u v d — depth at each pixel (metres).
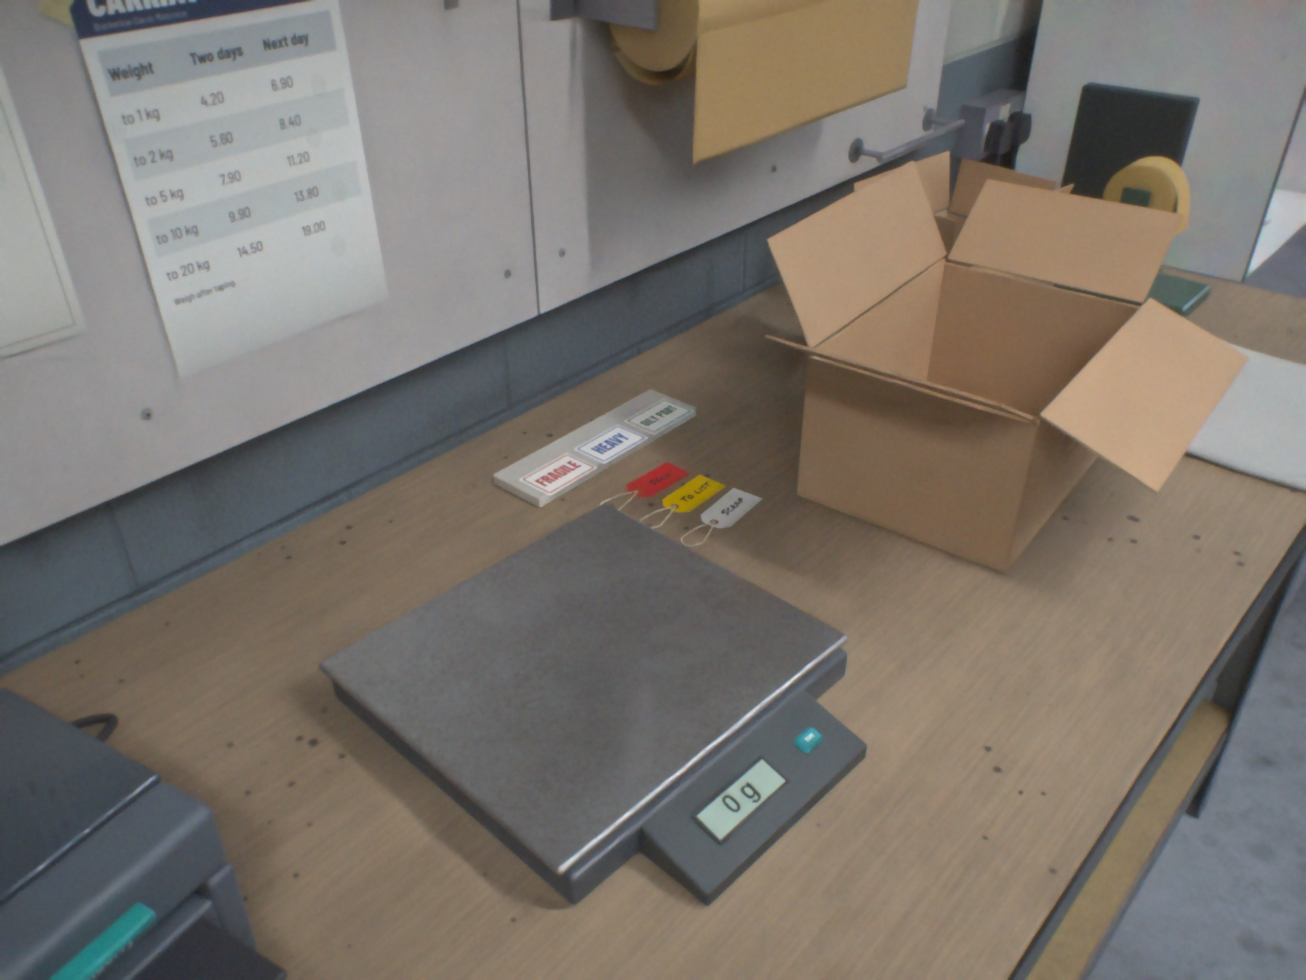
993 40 1.853
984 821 0.765
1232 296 1.525
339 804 0.780
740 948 0.684
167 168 0.827
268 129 0.878
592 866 0.699
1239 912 1.745
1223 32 1.691
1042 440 0.947
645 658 0.845
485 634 0.869
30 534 0.889
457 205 1.054
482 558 1.024
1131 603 0.965
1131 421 0.941
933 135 1.622
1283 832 1.875
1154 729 0.839
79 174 0.786
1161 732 0.837
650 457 1.175
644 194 1.258
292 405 0.992
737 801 0.748
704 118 1.072
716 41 1.042
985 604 0.965
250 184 0.883
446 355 1.161
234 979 0.592
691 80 1.249
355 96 0.929
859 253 1.098
